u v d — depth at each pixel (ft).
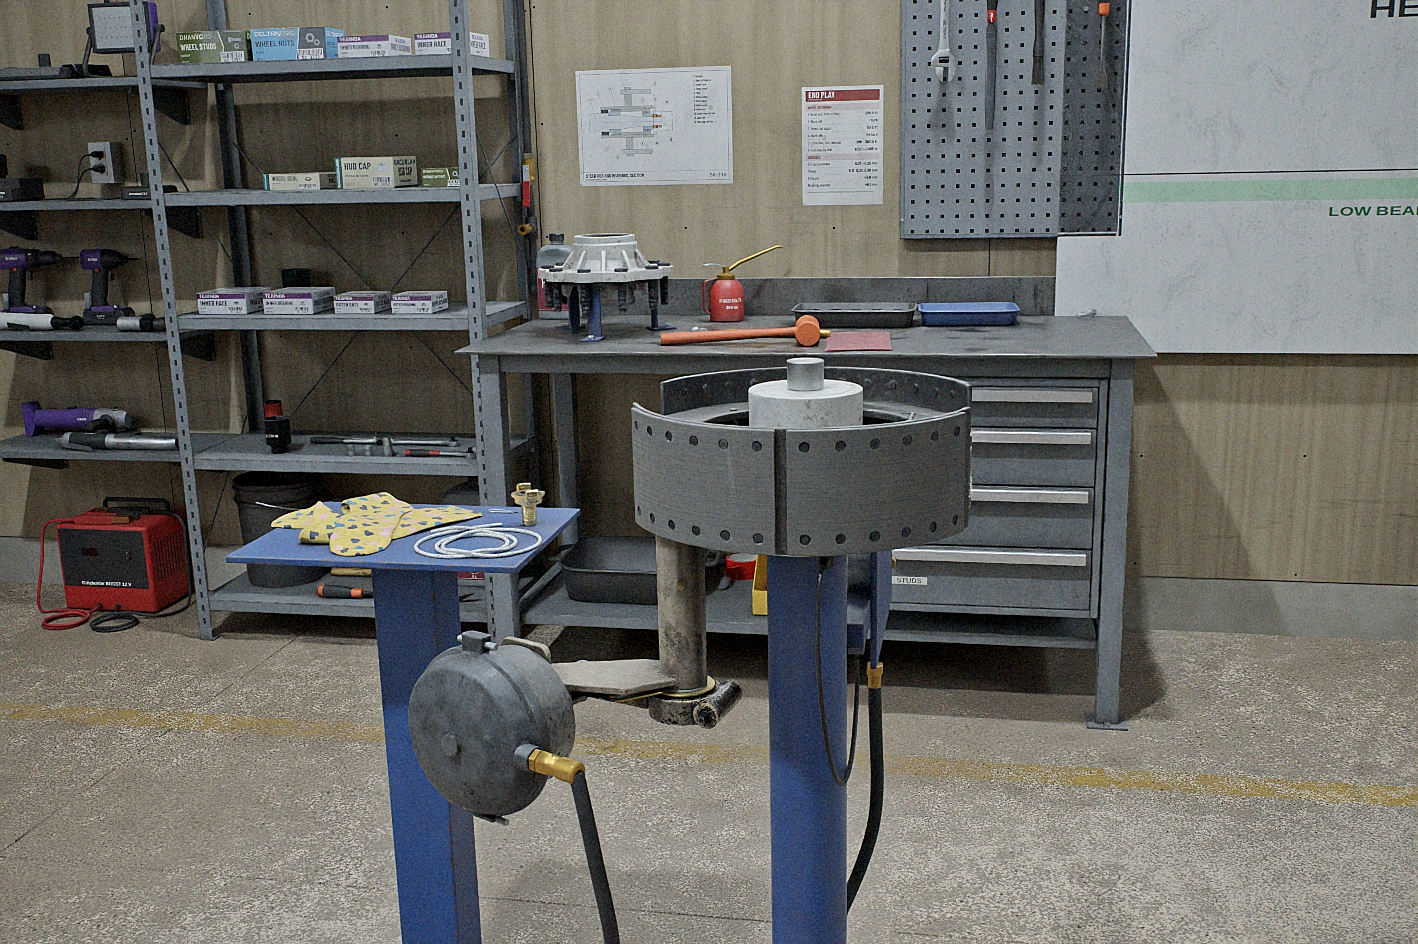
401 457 12.115
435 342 13.054
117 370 13.760
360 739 10.454
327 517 6.363
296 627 12.969
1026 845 8.661
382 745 10.342
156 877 8.519
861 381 5.508
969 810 9.130
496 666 4.927
